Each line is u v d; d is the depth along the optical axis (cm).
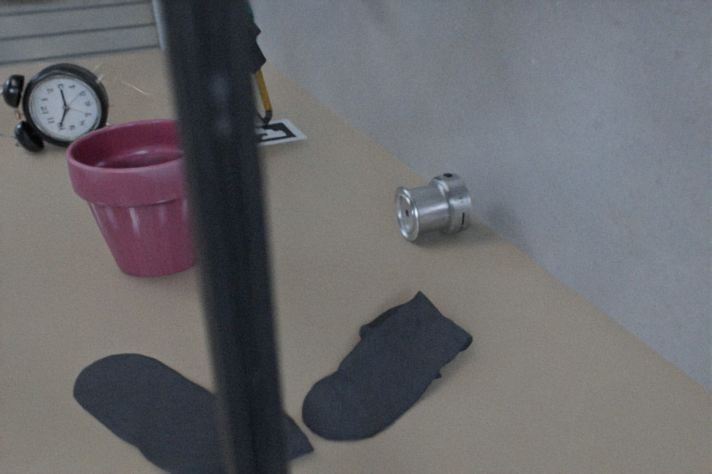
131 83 131.3
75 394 52.9
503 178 71.2
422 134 85.9
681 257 51.4
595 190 58.6
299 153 96.7
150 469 46.3
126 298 65.0
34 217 80.9
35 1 294.4
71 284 67.5
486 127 72.2
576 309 61.4
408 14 82.8
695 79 47.1
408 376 52.9
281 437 23.7
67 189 87.9
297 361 56.0
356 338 58.5
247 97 17.9
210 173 18.4
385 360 54.5
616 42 53.0
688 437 47.6
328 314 61.8
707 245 49.0
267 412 23.0
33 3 294.4
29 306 64.2
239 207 19.6
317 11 110.7
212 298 20.2
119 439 48.8
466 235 74.1
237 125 18.1
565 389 52.2
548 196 64.8
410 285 65.6
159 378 54.2
